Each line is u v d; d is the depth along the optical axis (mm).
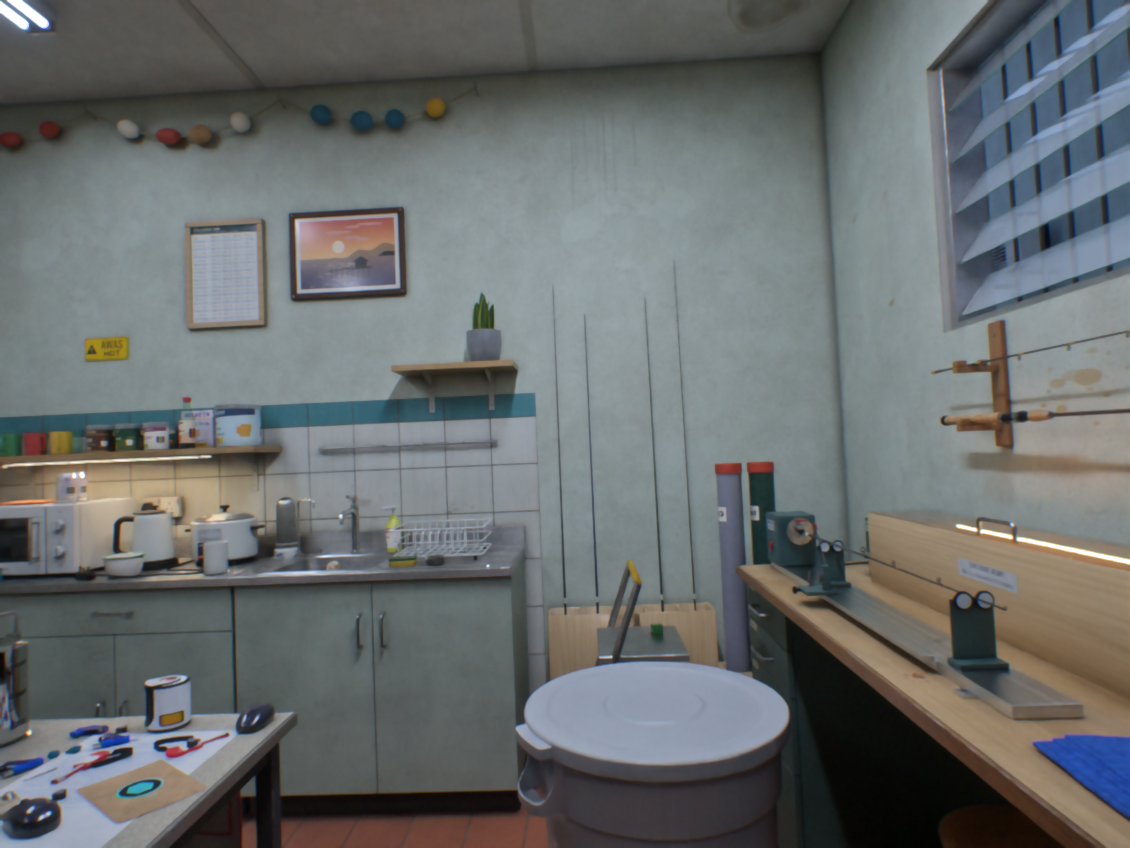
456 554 2721
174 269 3010
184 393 2985
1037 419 1502
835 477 2858
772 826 1344
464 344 2944
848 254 2716
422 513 2921
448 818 2366
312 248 2975
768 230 2911
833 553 1800
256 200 3007
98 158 3044
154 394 2990
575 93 2969
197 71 2875
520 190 2961
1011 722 955
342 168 2997
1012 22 1804
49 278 3031
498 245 2956
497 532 2888
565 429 2912
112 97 3048
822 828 1786
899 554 1749
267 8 2494
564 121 2966
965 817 1347
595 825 1262
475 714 2353
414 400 2942
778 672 1899
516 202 2960
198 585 2385
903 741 1787
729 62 2947
